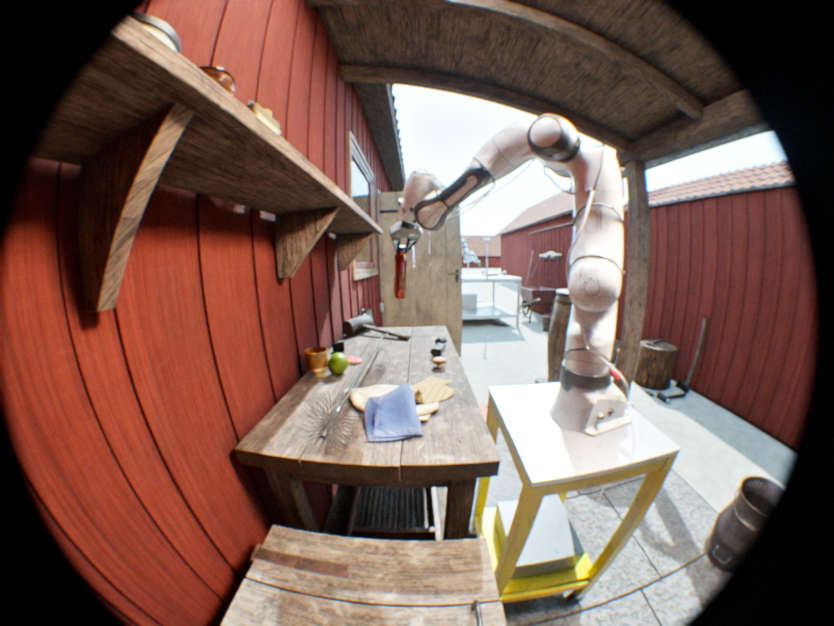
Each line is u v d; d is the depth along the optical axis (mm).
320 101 972
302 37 673
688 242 1688
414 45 963
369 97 1752
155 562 213
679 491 825
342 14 759
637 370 2049
